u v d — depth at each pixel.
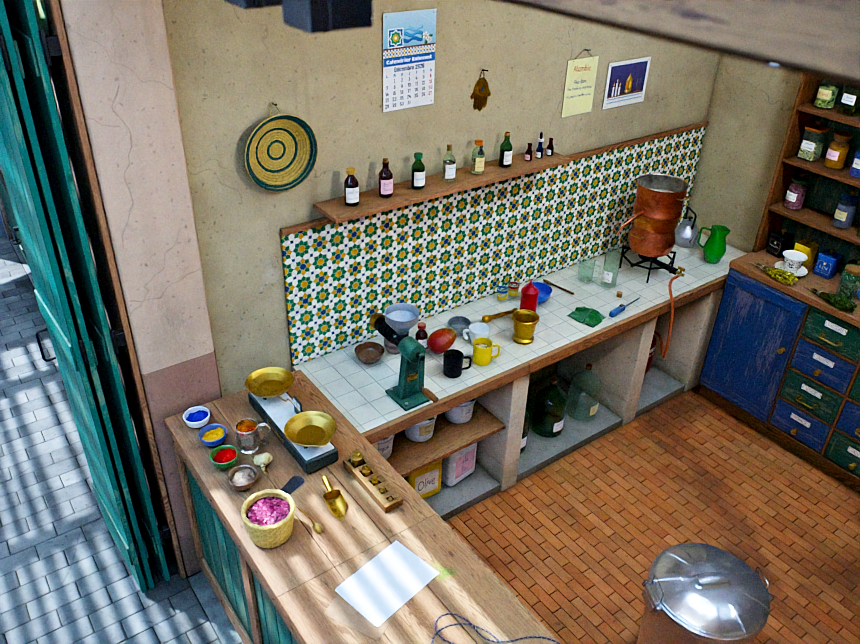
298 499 2.376
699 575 2.578
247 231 2.744
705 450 3.928
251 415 2.722
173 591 3.095
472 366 3.190
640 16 0.495
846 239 3.502
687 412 4.196
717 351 4.071
